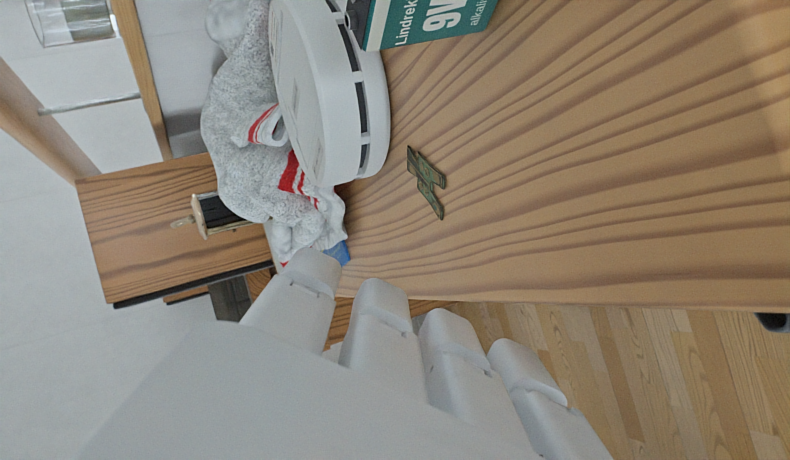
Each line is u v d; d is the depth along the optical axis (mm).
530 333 1878
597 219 176
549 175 192
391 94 302
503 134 212
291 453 52
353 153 307
